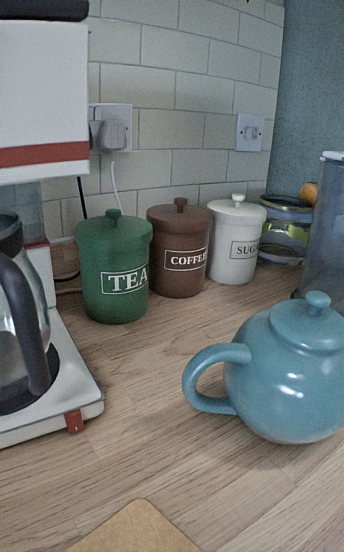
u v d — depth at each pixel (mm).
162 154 603
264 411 252
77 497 239
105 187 571
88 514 227
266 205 605
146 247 437
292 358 248
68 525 216
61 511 226
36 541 201
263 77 646
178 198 496
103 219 462
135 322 468
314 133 644
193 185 675
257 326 288
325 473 262
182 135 608
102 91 488
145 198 626
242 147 690
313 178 679
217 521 227
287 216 578
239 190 754
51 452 275
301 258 611
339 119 585
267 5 563
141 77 511
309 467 269
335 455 279
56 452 276
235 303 525
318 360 244
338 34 518
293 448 289
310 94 621
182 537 210
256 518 228
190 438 301
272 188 786
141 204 627
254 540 211
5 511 218
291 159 715
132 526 216
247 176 748
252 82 637
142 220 464
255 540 211
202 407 288
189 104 584
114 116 511
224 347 266
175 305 512
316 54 575
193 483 258
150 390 355
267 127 716
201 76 569
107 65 472
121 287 431
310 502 238
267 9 568
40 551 194
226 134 663
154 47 496
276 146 740
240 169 727
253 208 558
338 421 242
